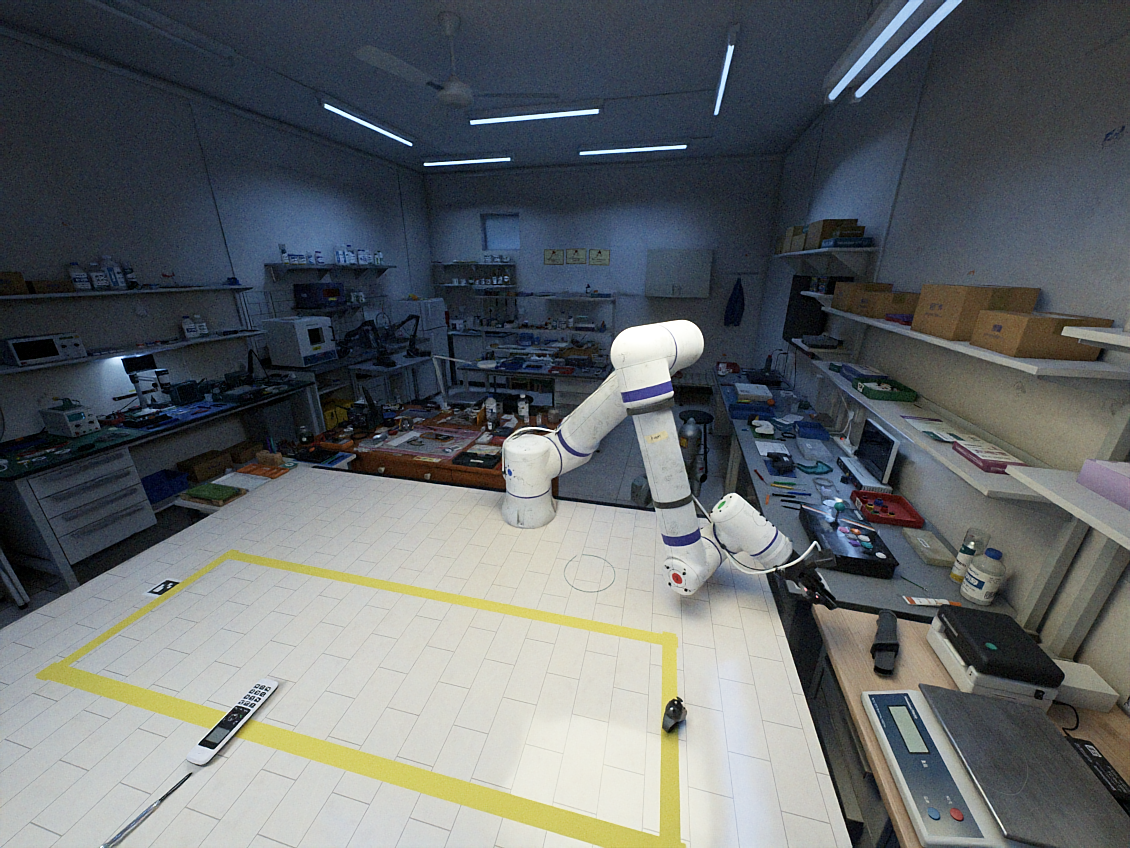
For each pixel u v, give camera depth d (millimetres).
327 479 1731
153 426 2582
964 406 1513
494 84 3017
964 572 1287
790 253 3140
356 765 739
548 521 1436
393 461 2255
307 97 3254
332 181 4415
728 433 4025
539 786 710
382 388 4596
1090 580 973
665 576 1059
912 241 1959
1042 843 629
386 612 1067
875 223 2358
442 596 1120
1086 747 813
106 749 760
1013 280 1342
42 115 2401
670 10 2137
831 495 1788
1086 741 824
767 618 1053
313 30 2326
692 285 5200
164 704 839
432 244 6233
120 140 2743
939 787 732
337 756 752
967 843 661
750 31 2323
